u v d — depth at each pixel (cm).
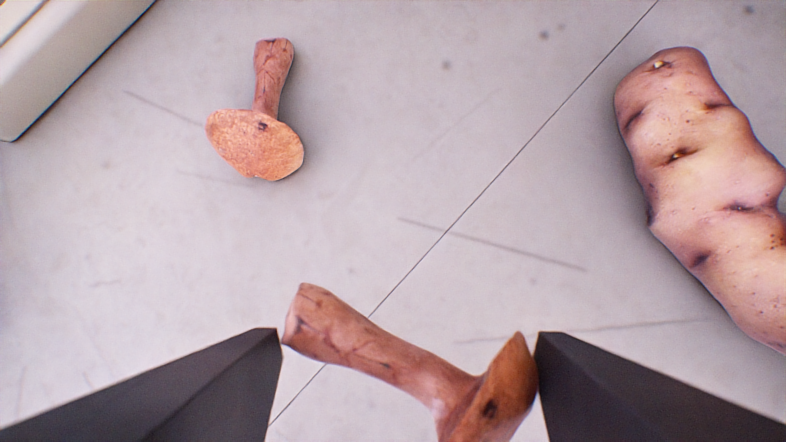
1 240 22.0
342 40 22.3
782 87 20.8
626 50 21.5
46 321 21.4
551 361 10.6
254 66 20.8
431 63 21.9
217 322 20.9
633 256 20.3
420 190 21.2
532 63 21.7
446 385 10.9
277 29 22.6
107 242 21.7
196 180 21.8
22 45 19.8
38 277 21.7
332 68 22.2
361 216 21.2
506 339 20.1
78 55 21.7
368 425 20.0
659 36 21.5
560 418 10.0
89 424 6.3
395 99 21.8
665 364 19.6
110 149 22.3
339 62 22.2
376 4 22.5
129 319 21.2
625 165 20.8
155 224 21.7
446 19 22.2
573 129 21.1
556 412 10.2
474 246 20.7
